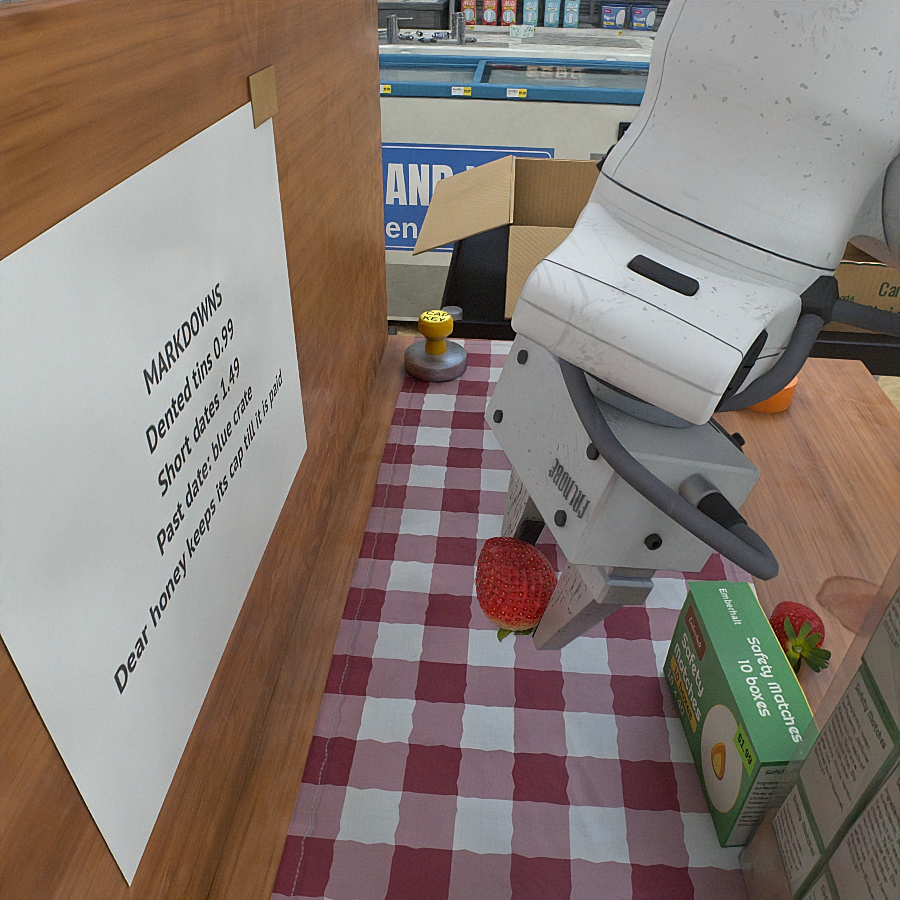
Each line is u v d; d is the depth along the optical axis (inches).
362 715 17.06
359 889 13.88
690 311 8.31
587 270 8.56
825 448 26.20
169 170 10.50
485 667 18.23
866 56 7.82
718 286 8.83
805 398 29.00
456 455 25.46
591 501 10.26
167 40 10.14
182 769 12.24
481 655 18.53
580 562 10.61
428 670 18.13
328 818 15.03
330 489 22.57
